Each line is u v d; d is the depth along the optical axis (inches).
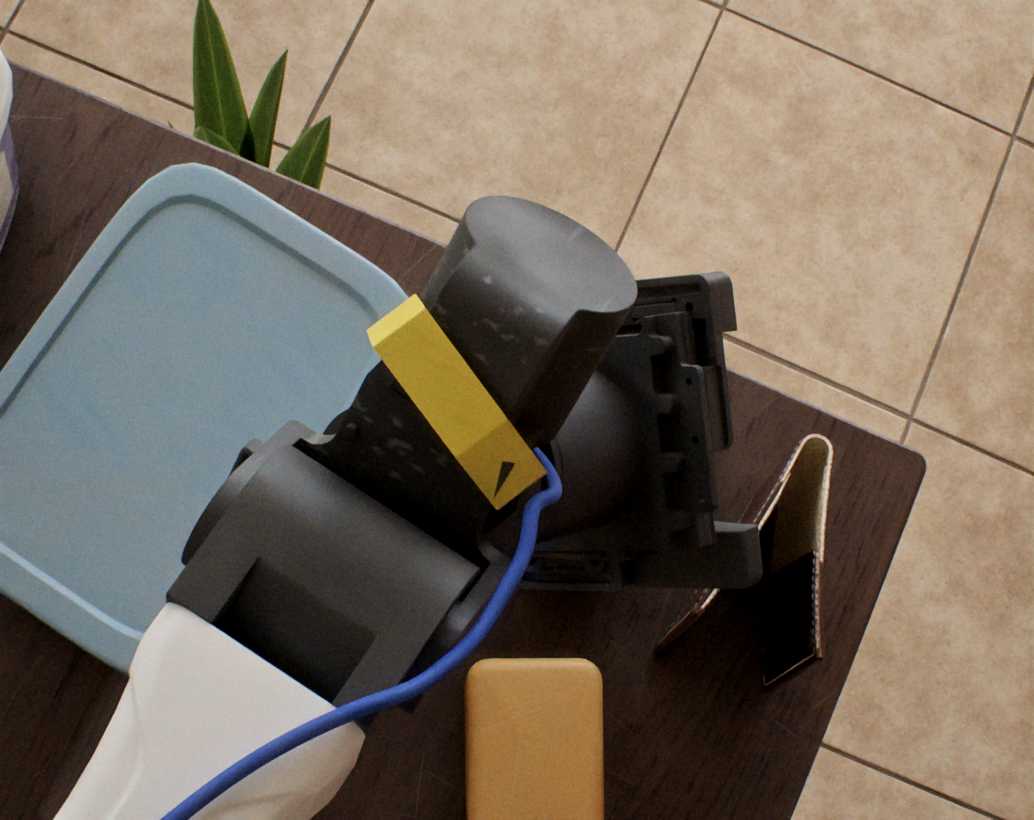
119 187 35.61
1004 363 68.56
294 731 20.16
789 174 69.78
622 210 69.00
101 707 33.25
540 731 32.44
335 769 20.56
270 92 52.96
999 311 69.04
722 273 26.70
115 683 33.37
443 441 21.97
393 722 33.55
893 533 34.99
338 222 35.72
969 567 66.62
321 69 69.54
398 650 20.93
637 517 26.69
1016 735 65.27
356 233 35.69
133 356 30.69
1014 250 69.67
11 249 35.17
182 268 31.11
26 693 33.22
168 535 30.03
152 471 30.26
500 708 32.49
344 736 20.57
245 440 30.48
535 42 70.38
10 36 69.10
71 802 19.93
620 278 23.23
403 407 22.44
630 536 26.81
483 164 69.07
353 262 31.24
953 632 66.02
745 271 68.75
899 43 71.42
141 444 30.35
